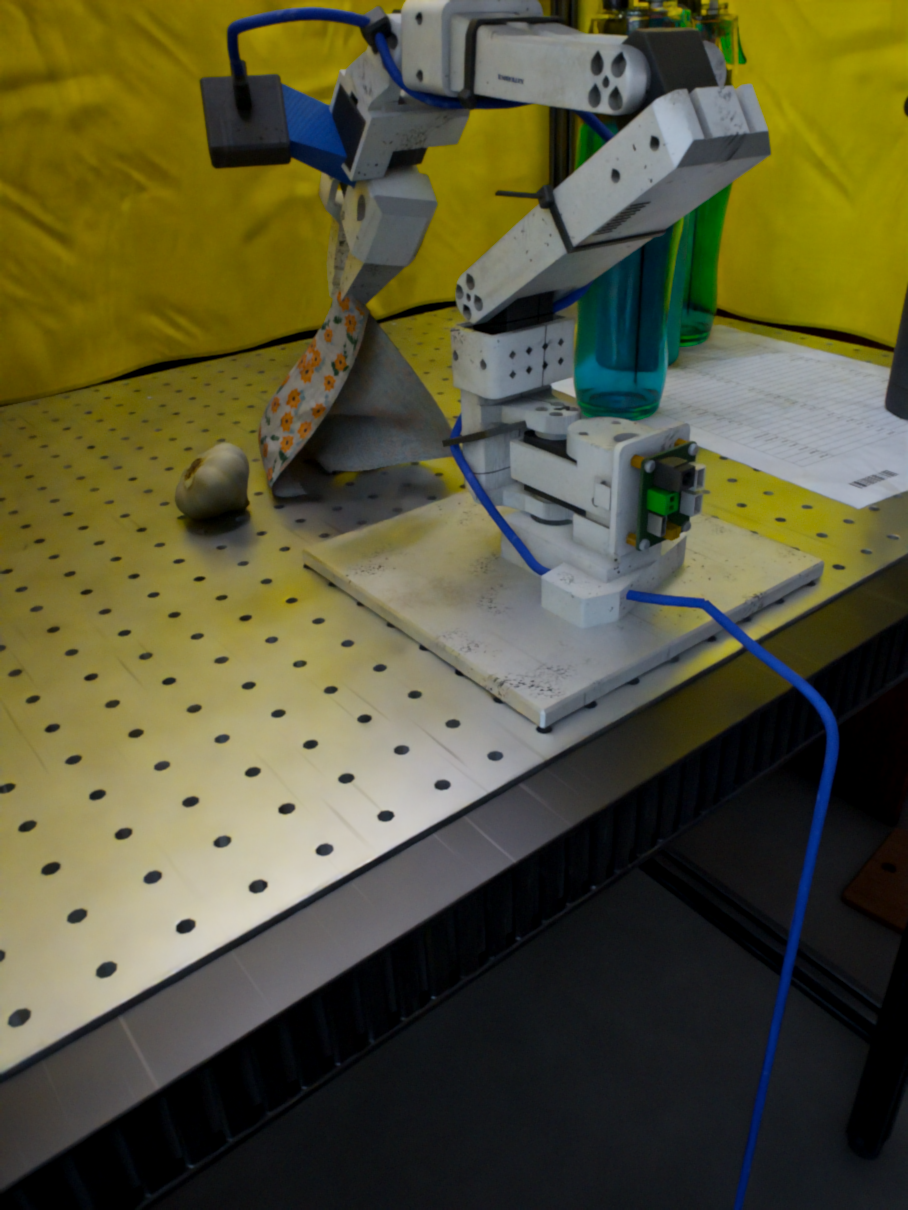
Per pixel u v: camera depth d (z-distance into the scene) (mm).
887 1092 1022
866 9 734
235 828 327
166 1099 254
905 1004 970
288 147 423
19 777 355
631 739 366
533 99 350
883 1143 1089
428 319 945
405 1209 1065
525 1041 1240
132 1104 245
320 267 902
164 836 325
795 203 826
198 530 538
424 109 436
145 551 517
